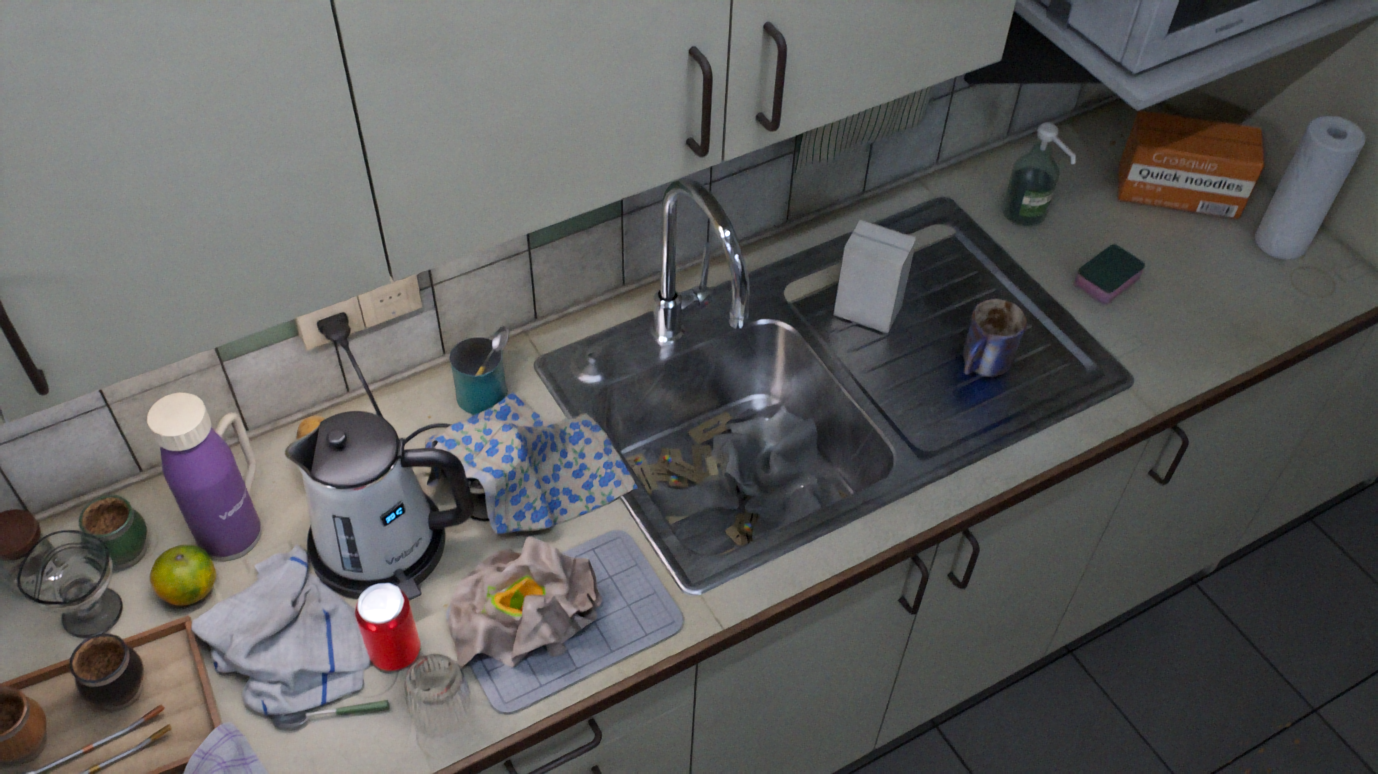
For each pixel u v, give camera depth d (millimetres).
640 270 2092
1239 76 2249
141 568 1773
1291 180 2069
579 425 1925
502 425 1778
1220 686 2666
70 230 1155
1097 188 2269
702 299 2012
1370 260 2155
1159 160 2165
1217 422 2141
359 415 1661
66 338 1233
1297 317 2082
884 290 1990
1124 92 1808
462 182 1341
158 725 1625
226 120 1155
